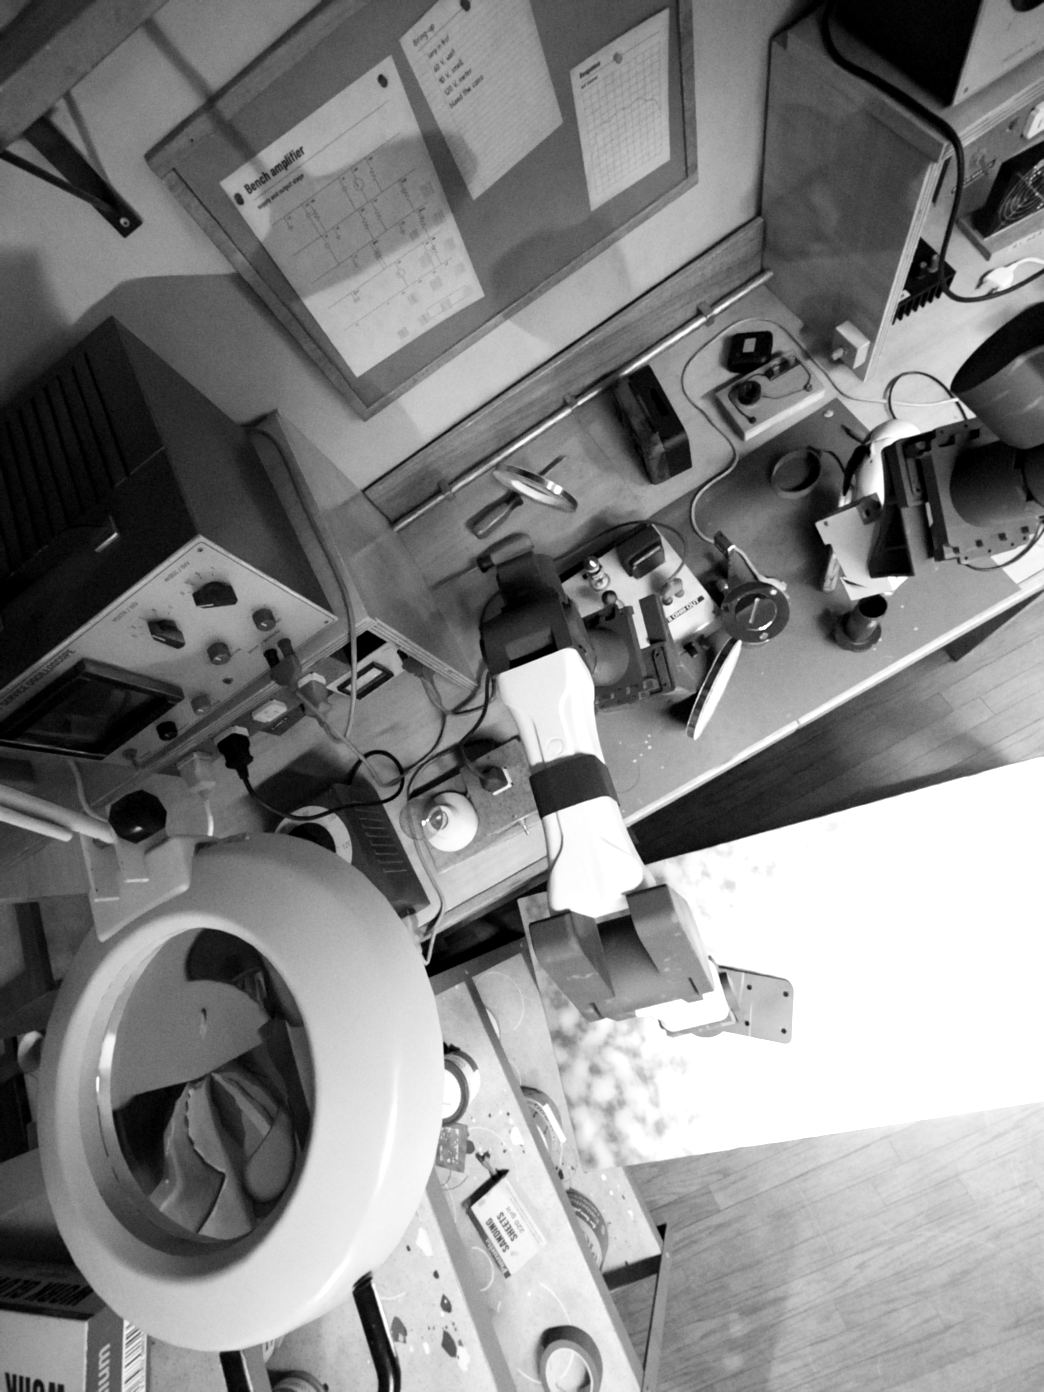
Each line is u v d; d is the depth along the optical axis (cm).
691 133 75.2
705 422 96.3
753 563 88.5
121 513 51.8
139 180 56.8
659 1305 122.9
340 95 57.4
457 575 103.5
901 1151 137.9
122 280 62.6
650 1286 146.2
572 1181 145.9
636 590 87.3
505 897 160.1
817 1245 138.5
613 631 62.3
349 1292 24.8
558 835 40.3
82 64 33.0
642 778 86.3
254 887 27.8
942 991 67.1
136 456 53.0
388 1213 24.0
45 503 55.8
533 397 97.8
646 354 98.0
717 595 89.1
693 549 91.8
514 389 95.4
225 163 57.8
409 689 101.2
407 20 55.3
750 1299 139.8
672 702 87.5
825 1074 68.5
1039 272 70.4
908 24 57.7
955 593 79.5
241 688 67.3
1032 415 33.9
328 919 26.7
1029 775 69.3
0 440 60.1
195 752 73.9
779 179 81.7
